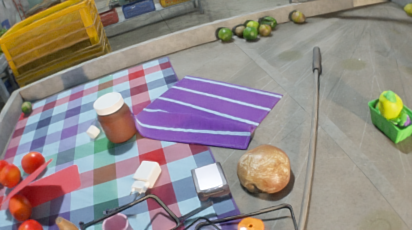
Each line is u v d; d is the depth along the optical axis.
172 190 0.575
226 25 1.129
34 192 0.635
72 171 0.677
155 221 0.519
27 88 1.040
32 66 1.574
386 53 0.833
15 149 0.815
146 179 0.576
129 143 0.726
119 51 1.082
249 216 0.477
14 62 1.531
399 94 0.658
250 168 0.515
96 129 0.767
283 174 0.506
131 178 0.624
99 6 6.300
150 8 3.679
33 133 0.869
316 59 0.833
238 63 0.952
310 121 0.657
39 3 6.475
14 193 0.547
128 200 0.573
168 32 3.501
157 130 0.740
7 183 0.632
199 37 1.129
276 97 0.753
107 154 0.707
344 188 0.488
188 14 3.971
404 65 0.758
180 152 0.663
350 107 0.664
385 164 0.502
